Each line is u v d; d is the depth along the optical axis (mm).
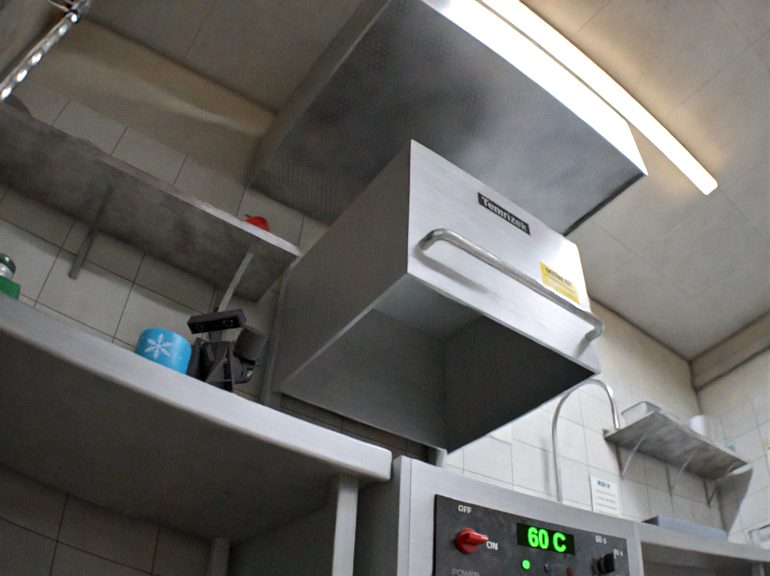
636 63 2211
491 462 2184
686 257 3059
